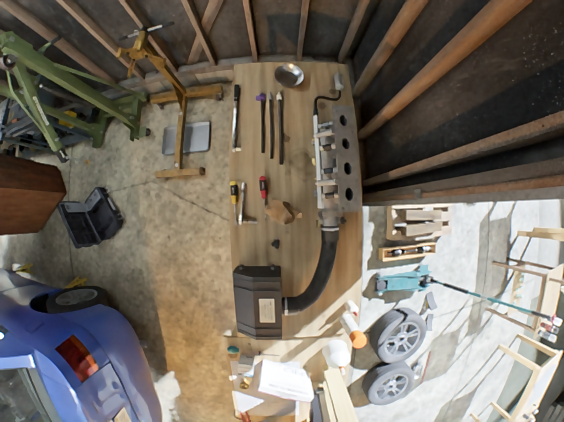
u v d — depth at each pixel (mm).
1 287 885
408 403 1661
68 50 873
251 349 927
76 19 702
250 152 901
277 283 723
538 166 254
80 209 1530
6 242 1732
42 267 1724
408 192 856
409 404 1660
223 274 1732
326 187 793
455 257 1732
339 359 804
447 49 468
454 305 1712
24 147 1579
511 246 1732
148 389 1109
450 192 583
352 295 878
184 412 1663
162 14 936
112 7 743
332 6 991
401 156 1019
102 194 1634
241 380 917
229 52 1463
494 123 417
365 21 1088
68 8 557
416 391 1669
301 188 895
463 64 481
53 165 1656
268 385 737
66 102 1529
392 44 857
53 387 537
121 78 1506
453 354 1685
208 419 1661
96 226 1646
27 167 1260
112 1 701
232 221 891
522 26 219
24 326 657
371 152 1413
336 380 794
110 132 1782
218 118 1781
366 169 1494
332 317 874
